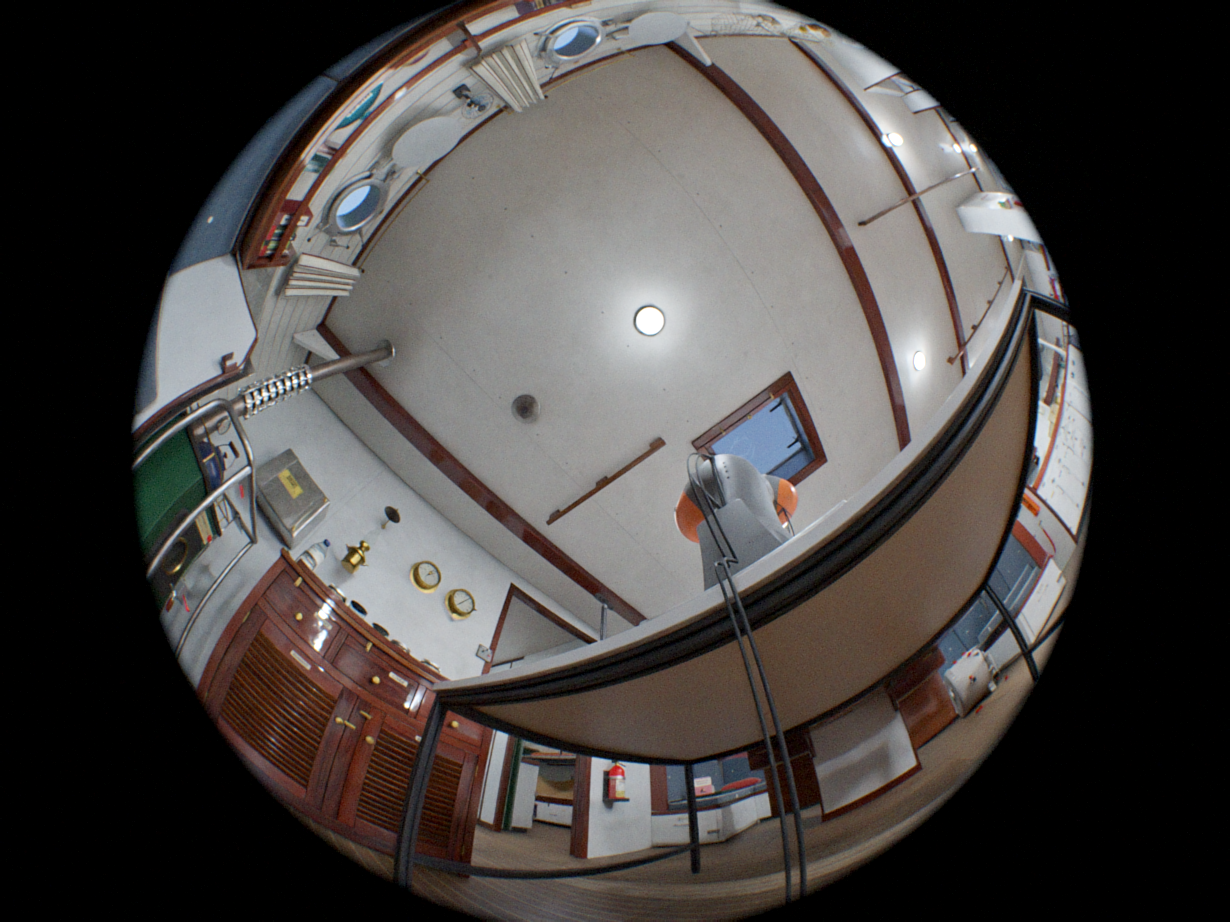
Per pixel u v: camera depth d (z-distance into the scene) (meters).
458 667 1.212
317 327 1.028
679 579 2.091
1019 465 0.226
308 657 0.414
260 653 0.257
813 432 1.558
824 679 0.482
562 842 0.870
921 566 0.313
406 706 0.591
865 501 0.253
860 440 1.605
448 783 0.453
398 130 0.412
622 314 1.301
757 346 1.379
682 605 0.352
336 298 1.018
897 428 1.529
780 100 0.579
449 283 1.141
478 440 1.573
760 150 0.830
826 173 0.837
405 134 0.422
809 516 1.853
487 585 1.783
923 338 1.246
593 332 1.337
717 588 0.323
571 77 0.570
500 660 2.766
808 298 1.241
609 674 0.326
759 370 1.438
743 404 1.521
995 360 0.149
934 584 0.354
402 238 0.959
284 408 1.003
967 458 0.223
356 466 1.382
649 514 1.836
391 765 0.372
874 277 1.126
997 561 0.361
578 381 1.450
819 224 1.024
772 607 0.264
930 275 1.013
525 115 0.701
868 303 1.166
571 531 1.892
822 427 1.578
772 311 1.289
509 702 0.400
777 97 0.568
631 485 1.741
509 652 2.660
